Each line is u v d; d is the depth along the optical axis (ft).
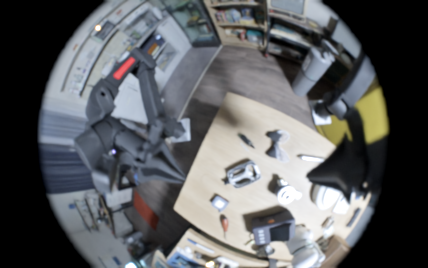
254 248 0.839
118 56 2.339
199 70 4.273
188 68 4.534
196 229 1.176
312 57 1.147
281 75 3.012
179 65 4.814
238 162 1.060
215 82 3.923
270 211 0.876
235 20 2.192
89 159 0.240
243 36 3.063
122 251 2.794
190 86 4.334
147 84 0.809
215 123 1.182
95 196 3.486
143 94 0.840
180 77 4.638
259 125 1.016
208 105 3.931
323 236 0.434
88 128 0.266
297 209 0.759
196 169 1.216
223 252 0.853
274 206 0.870
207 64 4.161
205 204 1.140
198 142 3.939
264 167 0.964
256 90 3.342
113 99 0.421
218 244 1.037
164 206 4.357
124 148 0.422
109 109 0.378
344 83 0.252
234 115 1.115
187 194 1.233
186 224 3.857
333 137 1.701
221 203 1.019
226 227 0.950
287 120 0.913
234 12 1.850
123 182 5.018
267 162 0.958
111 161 0.298
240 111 1.095
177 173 0.560
